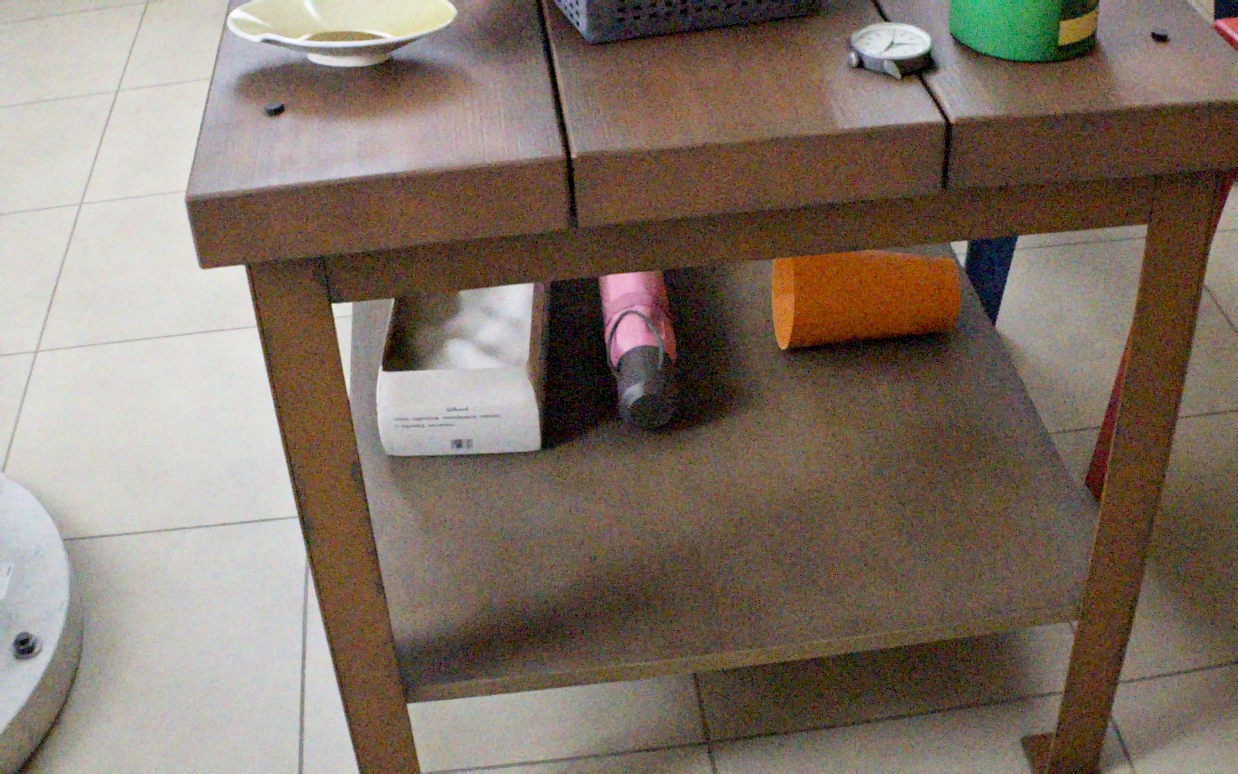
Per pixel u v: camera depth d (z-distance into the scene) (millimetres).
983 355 1234
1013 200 821
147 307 1665
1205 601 1257
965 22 824
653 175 768
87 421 1512
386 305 1324
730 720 1189
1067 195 823
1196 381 1487
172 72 2122
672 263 820
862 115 776
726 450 1158
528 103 799
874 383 1212
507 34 866
